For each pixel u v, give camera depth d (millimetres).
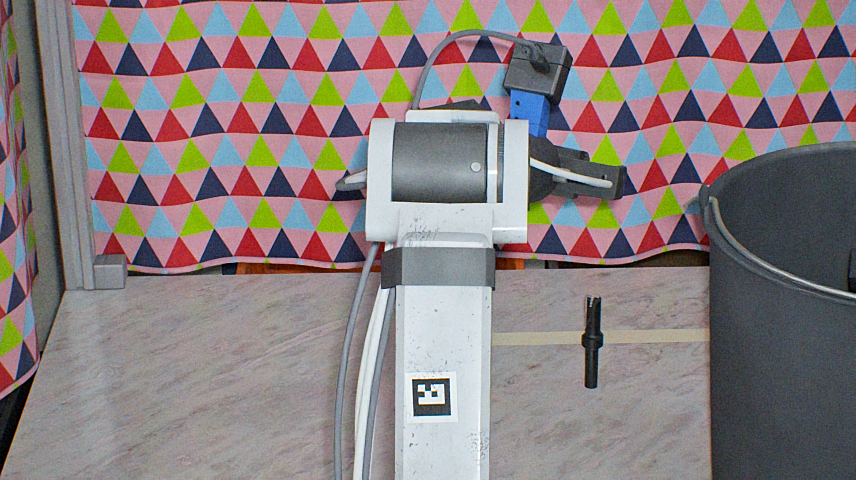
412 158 1024
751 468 1346
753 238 1452
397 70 1783
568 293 1810
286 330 1747
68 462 1540
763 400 1307
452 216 1008
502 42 1780
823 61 1795
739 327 1308
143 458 1545
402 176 1023
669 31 1782
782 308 1260
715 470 1417
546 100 1389
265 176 1835
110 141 1809
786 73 1789
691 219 1882
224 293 1819
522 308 1782
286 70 1783
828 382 1258
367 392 1047
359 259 1864
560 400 1623
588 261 1868
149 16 1745
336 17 1751
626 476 1511
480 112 1056
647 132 1817
